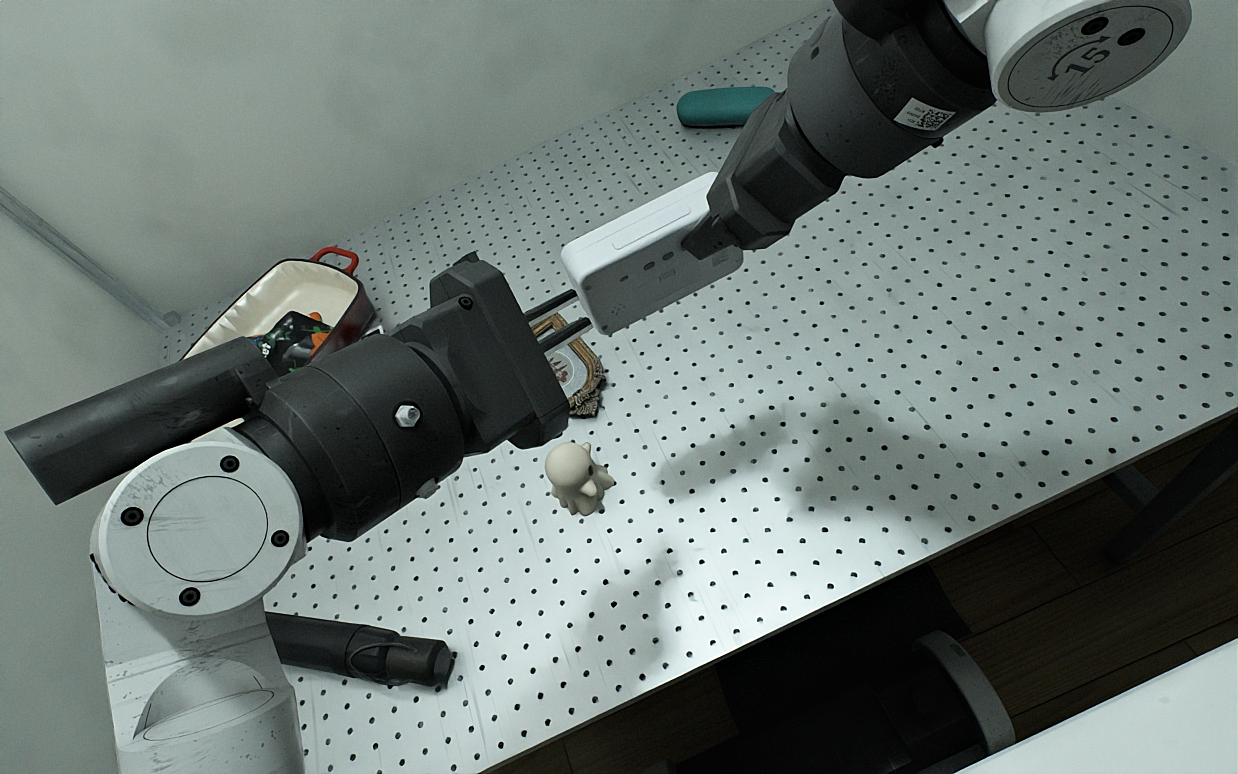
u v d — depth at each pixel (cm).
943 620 126.3
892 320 77.1
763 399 75.8
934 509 64.2
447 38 97.0
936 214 83.9
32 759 63.0
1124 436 63.3
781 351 78.7
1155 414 63.7
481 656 67.9
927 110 31.8
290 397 29.6
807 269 84.4
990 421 67.5
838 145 35.3
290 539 25.7
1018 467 64.3
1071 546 128.5
